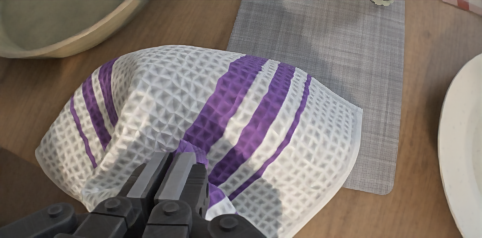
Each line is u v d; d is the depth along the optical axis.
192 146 0.144
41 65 0.265
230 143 0.183
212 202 0.147
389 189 0.225
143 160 0.181
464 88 0.230
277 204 0.206
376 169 0.230
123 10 0.232
